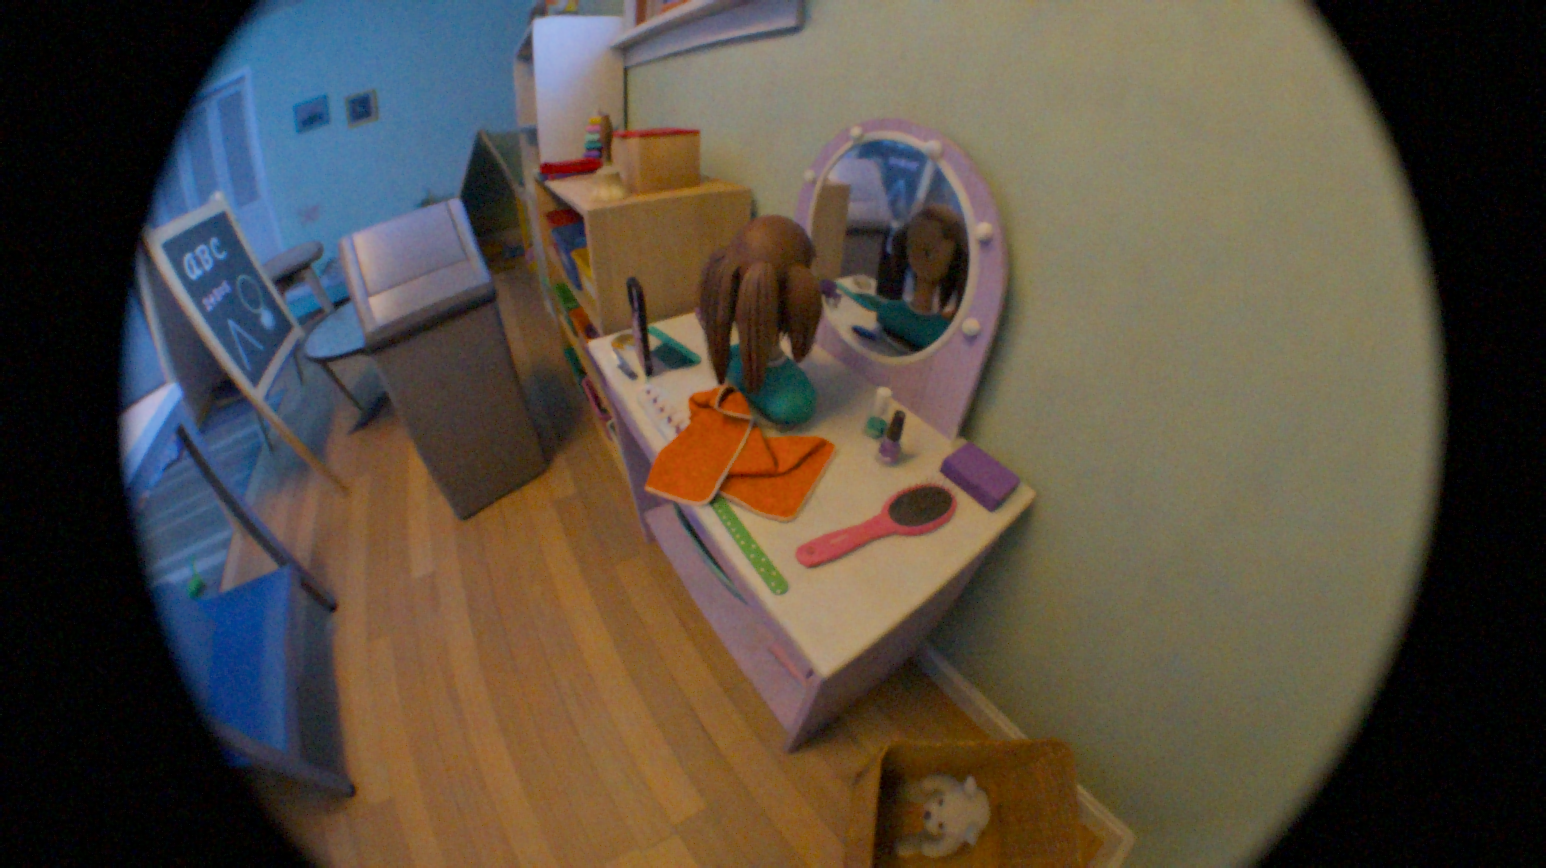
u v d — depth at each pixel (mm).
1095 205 374
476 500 1112
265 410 769
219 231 631
